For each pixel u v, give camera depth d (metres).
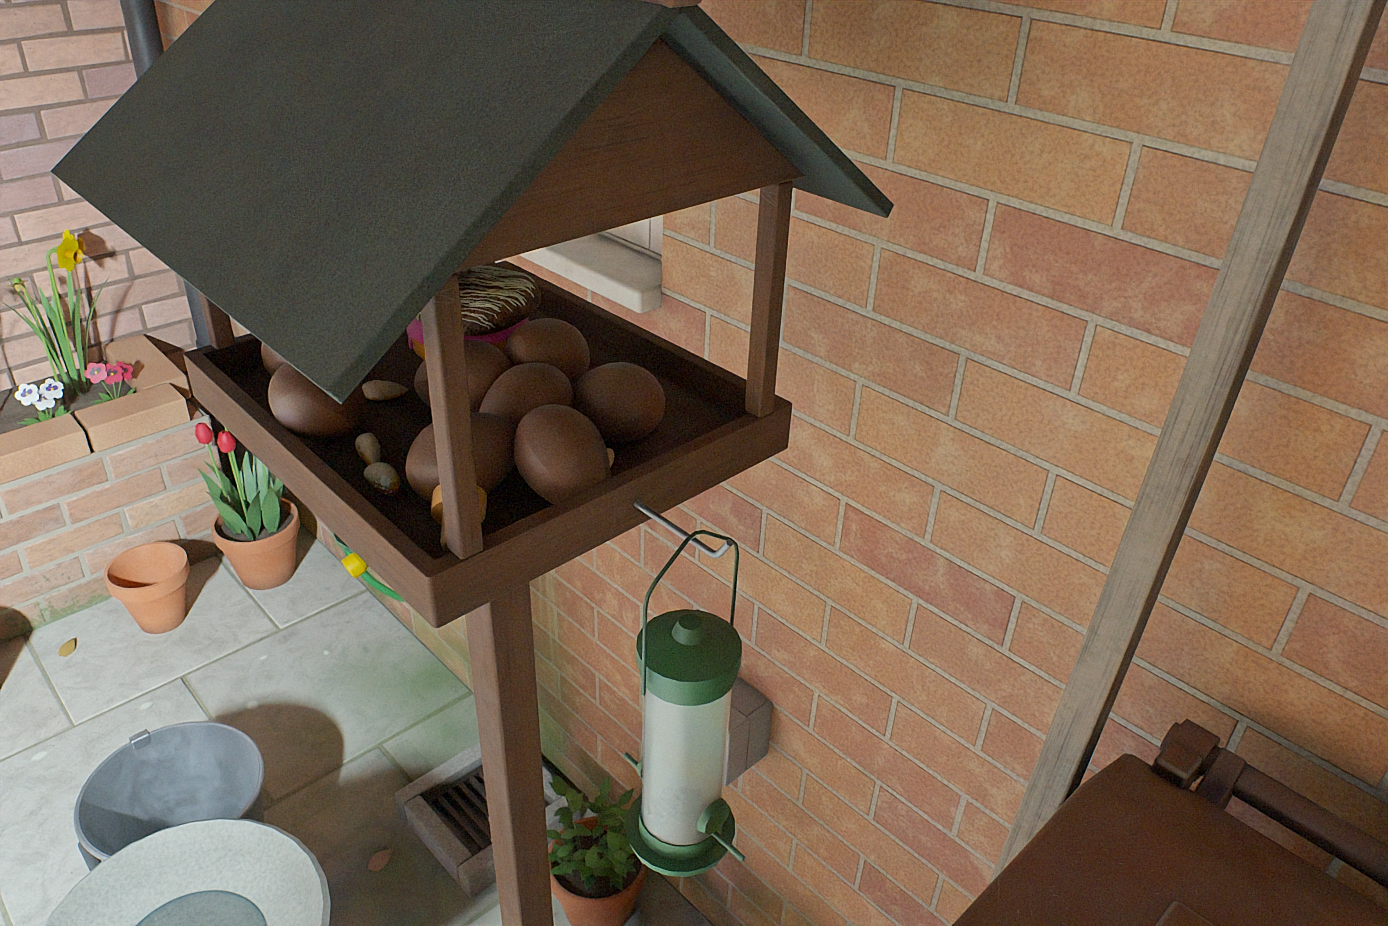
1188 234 0.753
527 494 0.684
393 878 1.780
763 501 1.233
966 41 0.830
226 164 0.582
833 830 1.367
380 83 0.554
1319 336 0.710
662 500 0.685
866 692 1.215
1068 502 0.915
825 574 1.196
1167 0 0.706
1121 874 0.665
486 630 0.869
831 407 1.093
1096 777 0.743
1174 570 0.859
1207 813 0.738
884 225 0.958
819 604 1.223
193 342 2.726
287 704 2.123
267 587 2.426
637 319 1.290
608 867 1.599
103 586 2.360
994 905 0.643
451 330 0.506
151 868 1.282
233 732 1.724
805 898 1.480
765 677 1.358
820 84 0.954
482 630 0.875
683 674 0.651
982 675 1.067
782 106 0.564
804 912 1.496
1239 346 0.628
